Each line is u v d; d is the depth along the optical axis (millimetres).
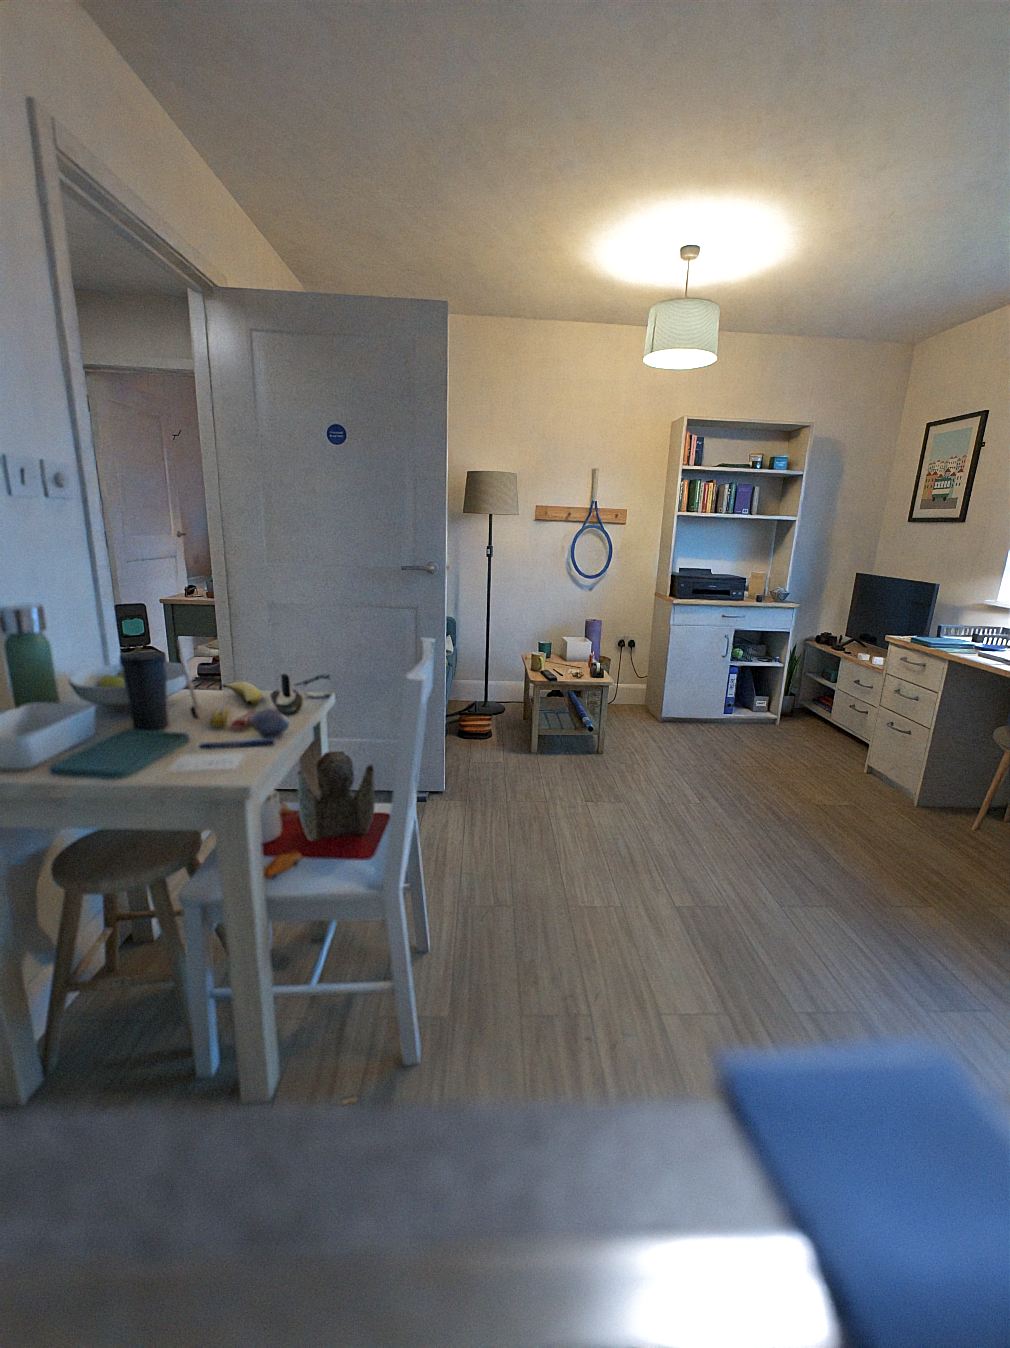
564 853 2264
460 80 1664
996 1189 288
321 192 2273
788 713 4071
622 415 3747
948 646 2703
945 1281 243
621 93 1688
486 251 2711
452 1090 1305
